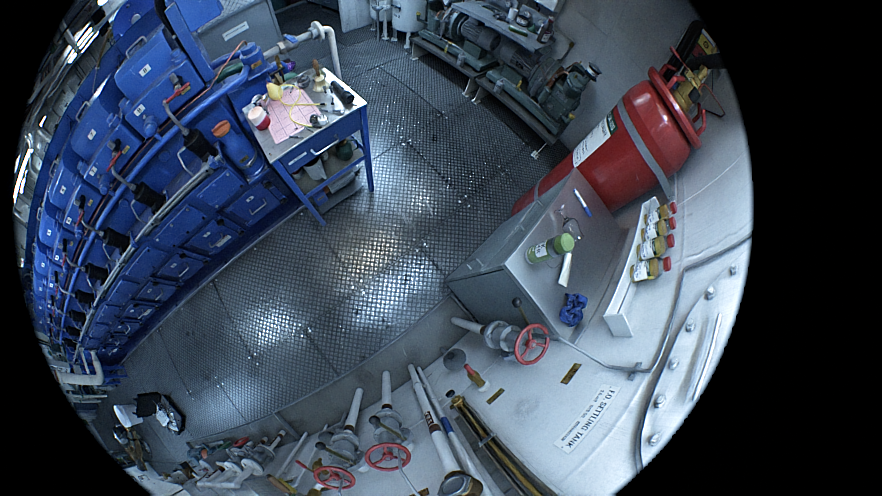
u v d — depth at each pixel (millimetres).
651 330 213
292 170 931
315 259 1508
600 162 675
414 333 1320
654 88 317
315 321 1352
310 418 1065
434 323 1341
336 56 1025
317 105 898
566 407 283
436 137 1879
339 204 1657
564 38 1178
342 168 1231
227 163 892
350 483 335
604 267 600
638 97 400
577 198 710
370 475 424
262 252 1521
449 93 2099
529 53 1349
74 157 310
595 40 932
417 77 2190
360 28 2675
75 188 330
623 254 552
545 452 195
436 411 648
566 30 1105
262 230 1633
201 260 1288
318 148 938
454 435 448
